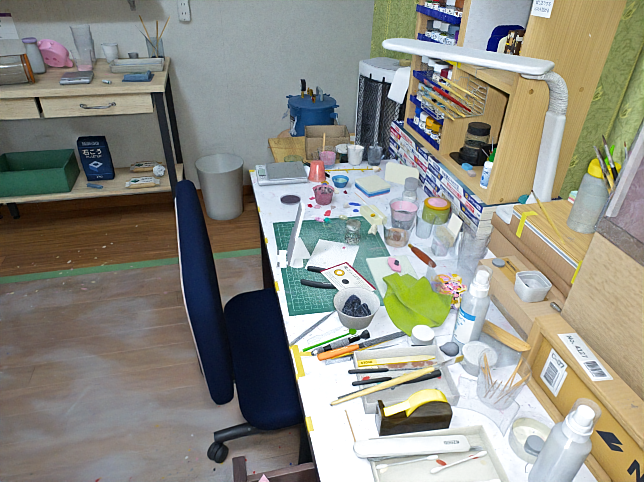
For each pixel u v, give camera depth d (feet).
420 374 2.024
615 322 1.717
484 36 3.030
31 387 4.803
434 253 2.980
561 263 2.351
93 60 6.592
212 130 7.688
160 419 4.518
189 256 2.464
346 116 8.095
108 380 4.897
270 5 6.850
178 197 3.036
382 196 3.651
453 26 3.185
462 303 2.179
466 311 2.158
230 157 7.768
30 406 4.608
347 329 2.398
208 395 4.766
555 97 2.457
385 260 2.877
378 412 1.865
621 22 2.969
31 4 6.183
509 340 2.101
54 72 5.983
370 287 2.649
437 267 2.872
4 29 6.263
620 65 3.104
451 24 3.252
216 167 7.847
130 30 6.615
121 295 6.049
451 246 3.053
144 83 5.643
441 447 1.792
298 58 7.364
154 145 7.605
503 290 2.485
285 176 3.772
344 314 2.303
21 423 4.446
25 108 5.442
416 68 3.777
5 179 6.444
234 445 4.305
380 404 1.861
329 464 1.781
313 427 1.912
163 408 4.623
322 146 5.431
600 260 1.755
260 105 7.641
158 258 6.757
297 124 6.827
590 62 2.536
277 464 4.160
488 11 2.944
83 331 5.489
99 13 6.415
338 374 2.150
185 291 2.308
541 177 2.728
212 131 7.698
